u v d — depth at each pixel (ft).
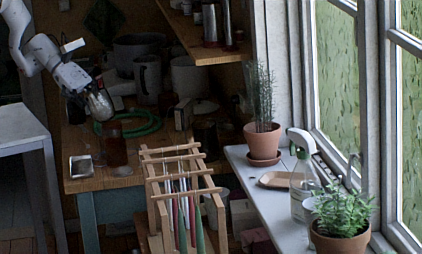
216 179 9.247
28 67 9.810
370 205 6.114
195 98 11.176
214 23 9.023
